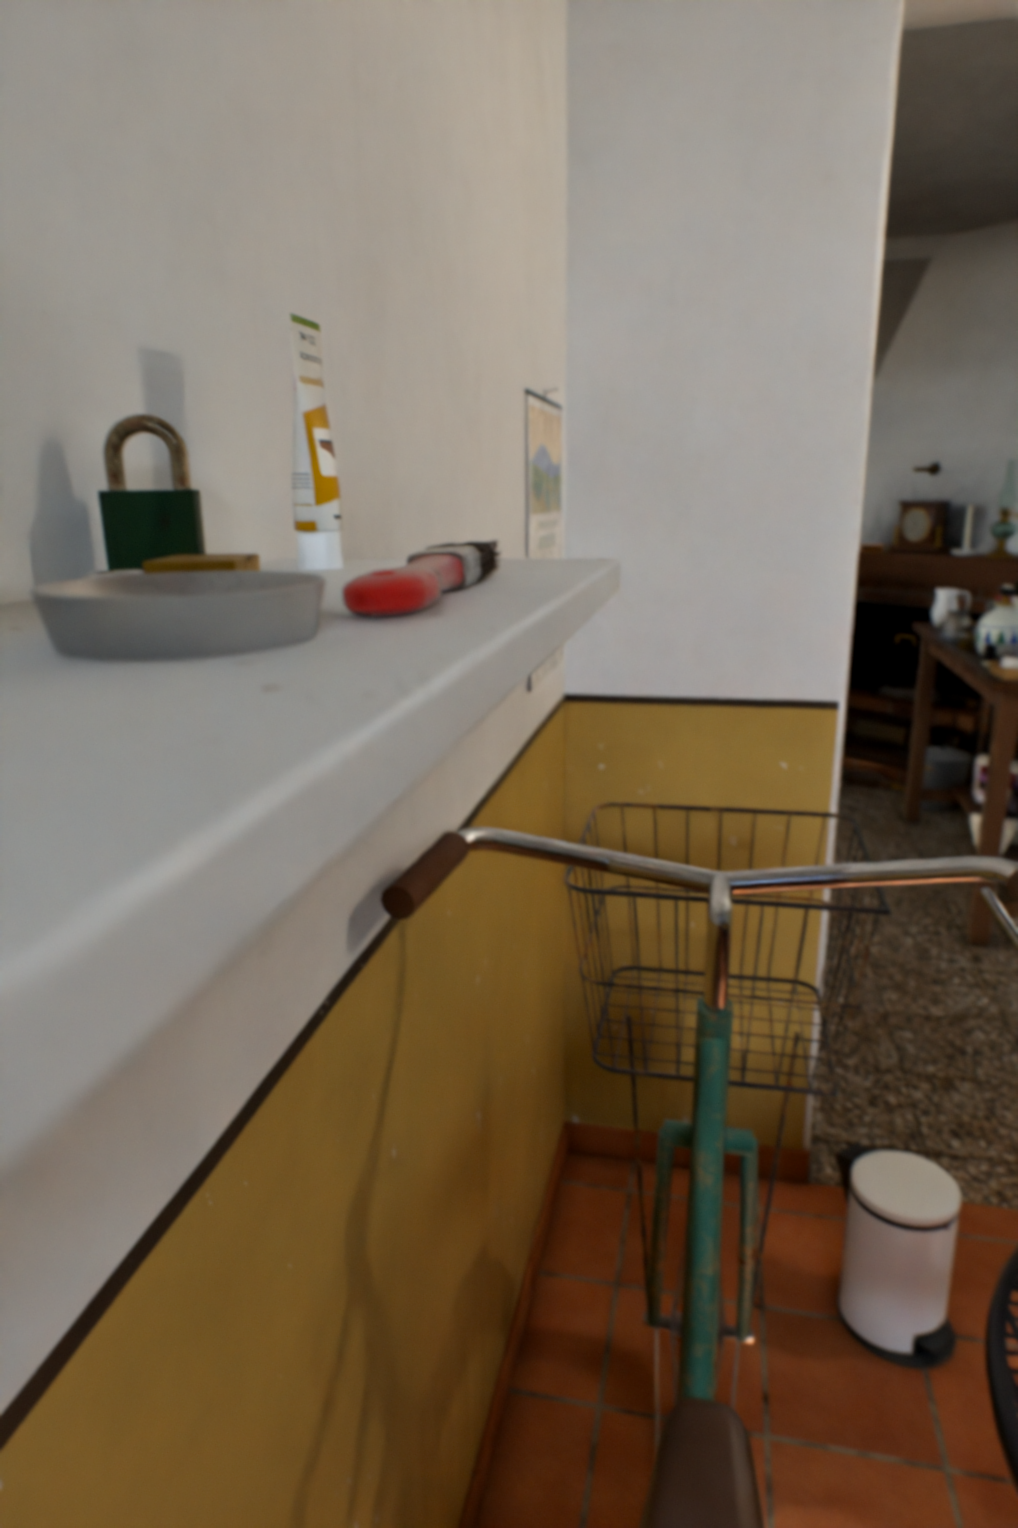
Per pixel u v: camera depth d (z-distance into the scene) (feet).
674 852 6.357
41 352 1.382
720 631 5.918
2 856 0.391
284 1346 2.374
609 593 1.814
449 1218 3.928
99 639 0.848
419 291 3.015
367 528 2.666
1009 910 10.072
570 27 5.242
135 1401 1.738
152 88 1.613
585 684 6.186
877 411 16.663
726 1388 5.235
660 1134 3.514
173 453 1.457
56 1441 1.523
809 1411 5.098
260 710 0.647
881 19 4.942
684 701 6.079
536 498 4.917
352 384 2.517
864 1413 5.082
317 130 2.242
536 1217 6.082
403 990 3.178
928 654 13.252
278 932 2.227
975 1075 7.958
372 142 2.579
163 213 1.660
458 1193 4.056
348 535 2.533
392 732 0.638
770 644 5.875
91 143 1.468
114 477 1.456
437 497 3.300
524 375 4.578
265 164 2.006
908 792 13.805
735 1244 6.228
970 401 15.291
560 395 5.560
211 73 1.789
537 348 4.845
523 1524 4.565
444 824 3.576
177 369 1.722
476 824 4.069
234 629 0.862
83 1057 0.335
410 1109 3.324
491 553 1.601
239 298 1.926
